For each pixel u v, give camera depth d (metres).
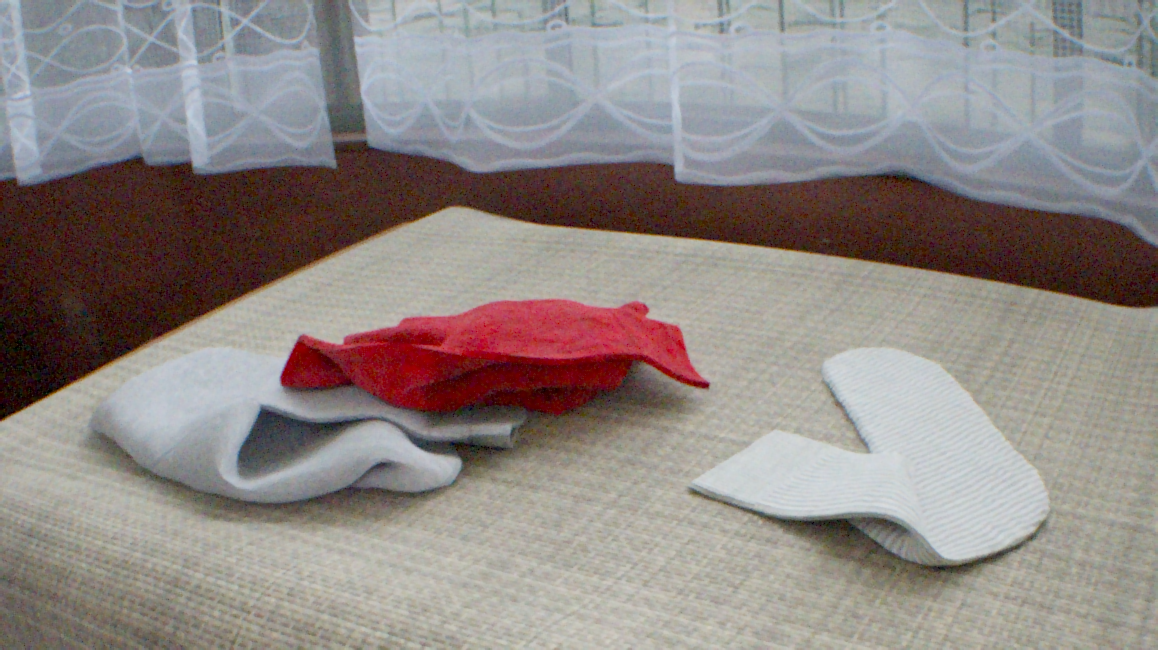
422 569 0.521
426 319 0.812
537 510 0.570
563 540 0.544
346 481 0.579
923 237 0.934
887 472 0.533
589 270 0.893
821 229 0.981
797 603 0.486
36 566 0.571
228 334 0.843
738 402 0.661
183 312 1.484
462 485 0.599
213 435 0.591
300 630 0.486
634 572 0.516
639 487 0.582
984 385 0.664
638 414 0.656
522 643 0.456
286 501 0.589
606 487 0.585
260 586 0.510
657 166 1.032
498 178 1.128
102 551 0.557
